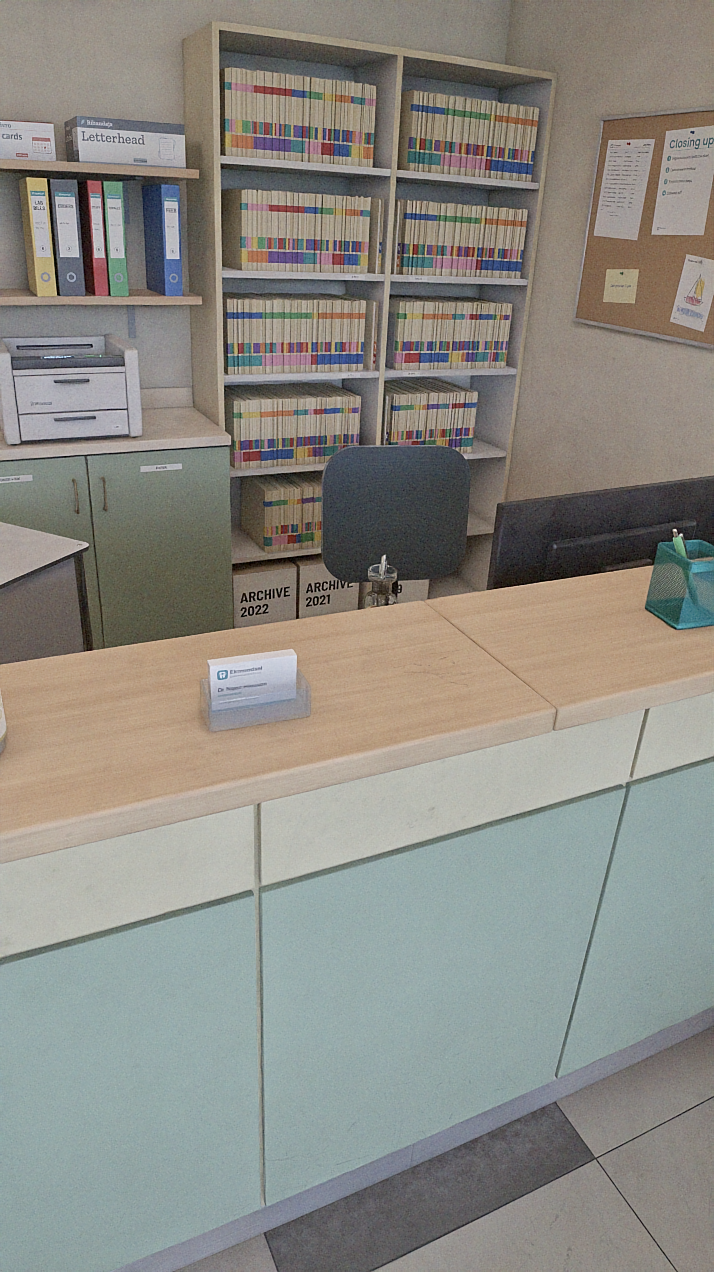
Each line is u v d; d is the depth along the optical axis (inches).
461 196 122.46
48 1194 42.48
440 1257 53.62
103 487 99.26
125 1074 41.02
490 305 119.32
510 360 125.93
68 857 34.06
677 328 96.55
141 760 30.11
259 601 123.61
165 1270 51.54
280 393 115.57
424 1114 54.98
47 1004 36.92
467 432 126.64
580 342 112.66
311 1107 49.05
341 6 104.97
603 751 46.29
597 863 50.82
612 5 97.42
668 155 93.37
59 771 29.25
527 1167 59.37
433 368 119.75
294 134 98.11
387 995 47.41
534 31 110.41
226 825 36.93
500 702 35.11
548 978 54.17
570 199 109.80
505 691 35.96
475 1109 57.66
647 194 97.18
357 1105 51.05
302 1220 55.34
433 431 124.21
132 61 97.99
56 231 92.72
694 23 87.60
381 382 116.19
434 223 110.50
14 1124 39.25
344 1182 55.97
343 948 43.96
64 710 32.80
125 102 99.58
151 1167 45.11
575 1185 58.29
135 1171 44.67
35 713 32.49
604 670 38.15
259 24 101.97
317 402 114.18
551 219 113.83
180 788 28.78
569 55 105.34
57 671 35.51
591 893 51.98
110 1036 39.45
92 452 97.79
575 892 51.15
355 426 118.07
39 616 68.25
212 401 109.87
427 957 47.48
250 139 96.47
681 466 100.08
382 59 101.71
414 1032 50.22
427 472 89.83
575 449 117.11
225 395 112.63
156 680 35.27
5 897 33.57
